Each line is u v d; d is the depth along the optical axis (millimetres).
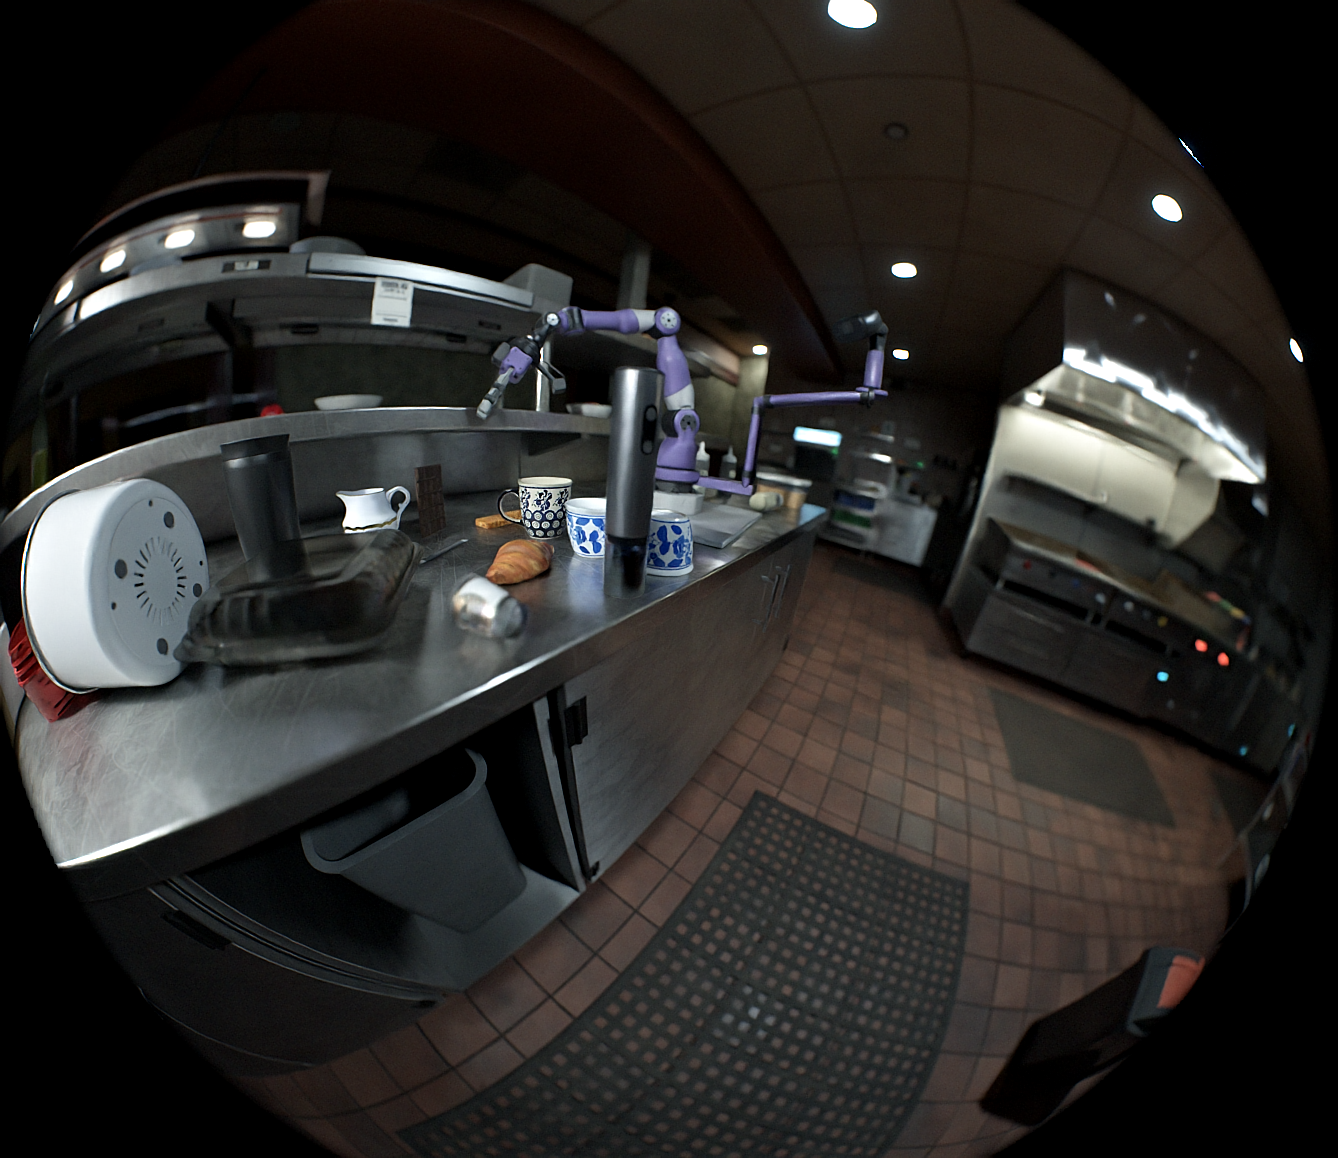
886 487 4060
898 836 784
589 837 477
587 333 864
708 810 930
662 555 417
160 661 78
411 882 291
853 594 2789
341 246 380
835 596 2706
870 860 718
